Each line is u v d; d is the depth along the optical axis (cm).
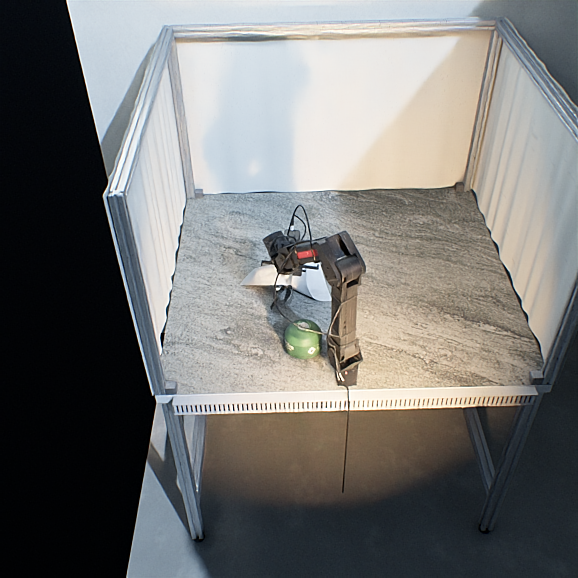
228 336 194.0
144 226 173.8
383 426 269.7
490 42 214.1
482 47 217.2
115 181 139.2
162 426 271.4
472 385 178.5
